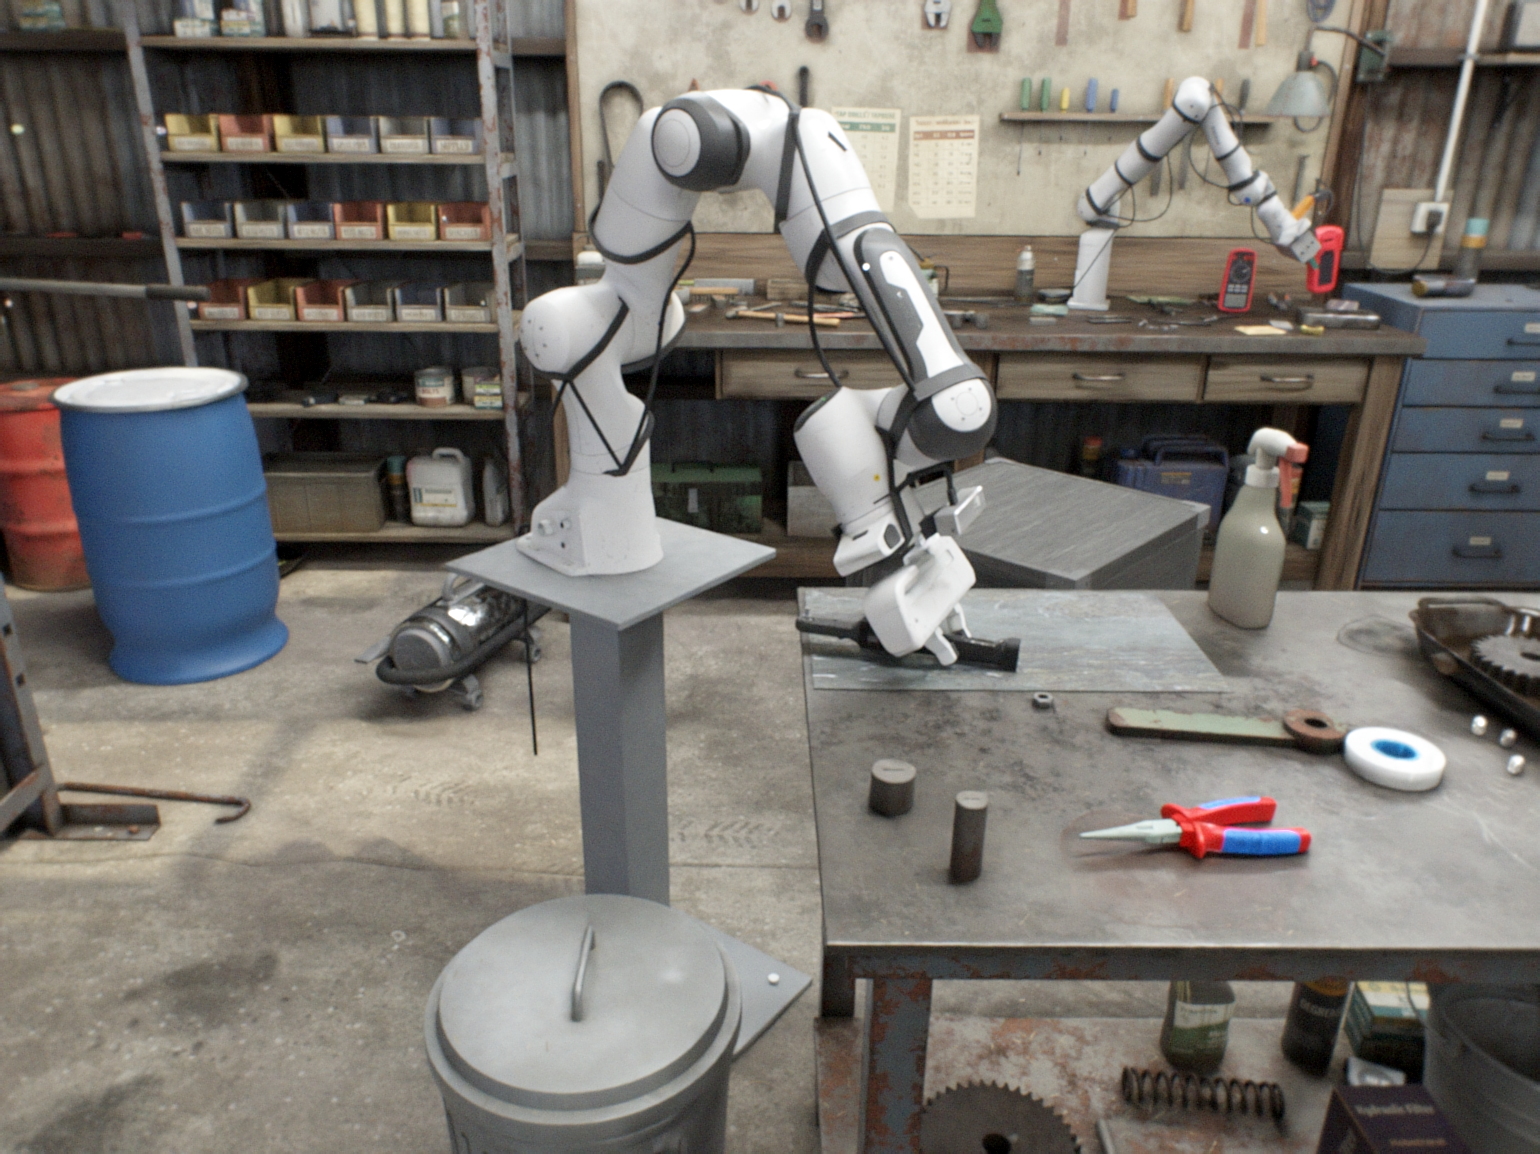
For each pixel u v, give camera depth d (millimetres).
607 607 1504
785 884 2296
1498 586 3638
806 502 3495
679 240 1436
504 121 3531
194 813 2504
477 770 2679
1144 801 1047
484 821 2488
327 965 2066
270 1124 1742
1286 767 1104
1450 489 3512
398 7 3288
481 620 2941
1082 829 1005
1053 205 3617
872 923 886
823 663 1298
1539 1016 1453
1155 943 868
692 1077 1240
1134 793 1059
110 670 3132
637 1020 1287
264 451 4097
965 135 3537
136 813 2445
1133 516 2536
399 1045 1891
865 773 1086
